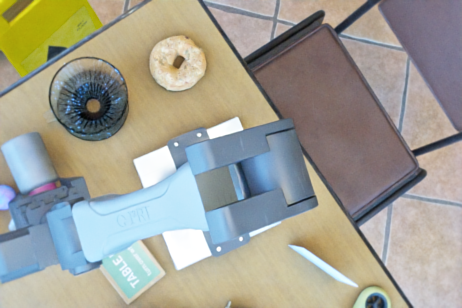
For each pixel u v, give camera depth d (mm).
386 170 1277
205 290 938
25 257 670
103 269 905
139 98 953
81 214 616
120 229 585
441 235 1784
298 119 1255
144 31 966
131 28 963
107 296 912
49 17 1211
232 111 977
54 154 921
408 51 1173
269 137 548
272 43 1315
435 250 1776
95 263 652
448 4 1040
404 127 1801
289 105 1256
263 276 956
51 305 897
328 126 1268
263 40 1754
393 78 1812
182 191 533
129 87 952
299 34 1327
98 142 935
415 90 1820
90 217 609
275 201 533
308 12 1788
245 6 1756
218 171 554
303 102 1264
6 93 919
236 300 945
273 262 962
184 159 928
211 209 530
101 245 605
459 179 1814
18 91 922
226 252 924
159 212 552
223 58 984
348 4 1813
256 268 956
